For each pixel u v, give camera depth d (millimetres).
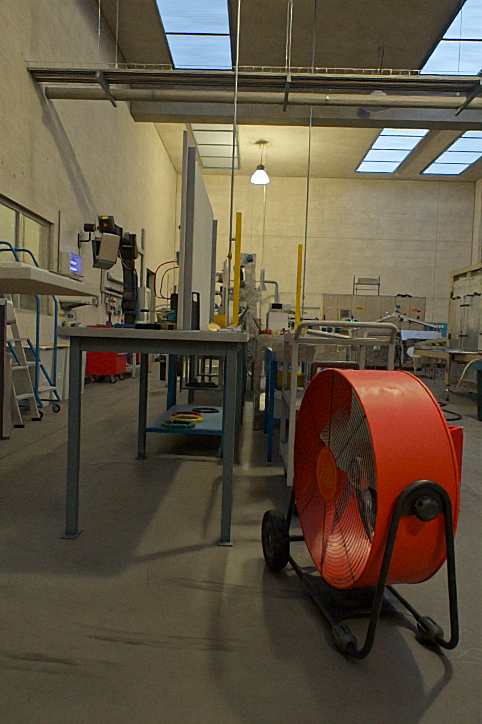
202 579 1839
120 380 9014
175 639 1474
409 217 17276
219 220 17440
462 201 17212
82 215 8098
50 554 1997
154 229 13932
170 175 16186
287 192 17346
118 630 1508
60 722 1148
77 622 1542
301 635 1516
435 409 1461
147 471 3228
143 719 1166
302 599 1724
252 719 1178
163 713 1186
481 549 2195
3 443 3857
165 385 8183
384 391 1485
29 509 2482
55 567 1890
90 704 1207
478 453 4100
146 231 12915
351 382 1497
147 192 12864
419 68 10109
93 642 1446
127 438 4194
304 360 3428
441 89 6124
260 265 17464
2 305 3922
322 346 3421
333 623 1512
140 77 6119
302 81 6074
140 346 2140
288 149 14817
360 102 6438
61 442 3960
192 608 1643
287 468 2556
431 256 17308
